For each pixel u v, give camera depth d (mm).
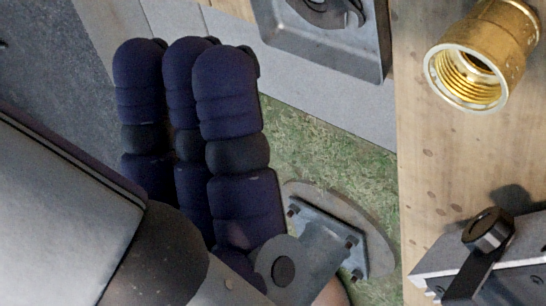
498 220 298
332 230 2323
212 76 157
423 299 473
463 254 328
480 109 247
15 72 3516
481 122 302
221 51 159
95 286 115
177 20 2061
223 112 158
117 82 182
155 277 117
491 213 307
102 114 3145
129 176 187
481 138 310
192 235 125
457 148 326
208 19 1938
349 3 765
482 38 230
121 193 120
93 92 3008
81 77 2965
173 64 172
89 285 114
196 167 175
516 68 233
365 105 1764
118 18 2335
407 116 333
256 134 162
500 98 237
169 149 189
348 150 1955
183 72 171
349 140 1954
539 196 314
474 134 311
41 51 3042
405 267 454
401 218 410
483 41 229
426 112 321
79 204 114
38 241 109
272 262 160
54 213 111
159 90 183
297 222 2461
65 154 117
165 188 187
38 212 110
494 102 241
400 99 326
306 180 2312
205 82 158
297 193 2367
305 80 1854
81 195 114
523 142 295
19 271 109
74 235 112
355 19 790
